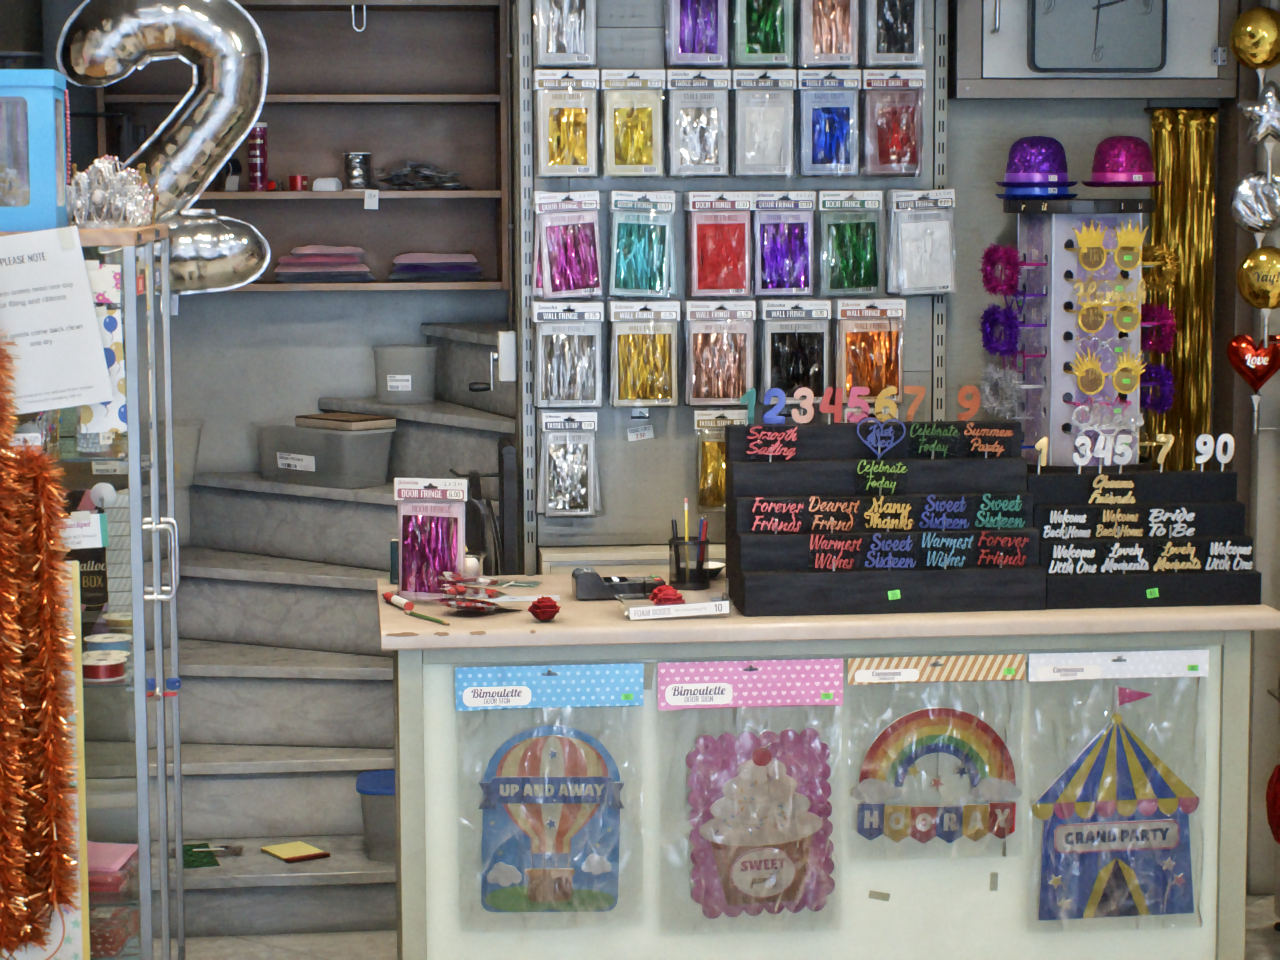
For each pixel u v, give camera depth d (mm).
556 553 6201
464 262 7139
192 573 6963
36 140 4392
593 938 5017
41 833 4462
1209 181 6409
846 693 5021
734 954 5051
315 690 6612
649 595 5087
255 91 5308
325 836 6495
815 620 4979
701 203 6143
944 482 5194
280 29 7227
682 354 6297
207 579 6968
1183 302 6437
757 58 6121
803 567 5079
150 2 5235
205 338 7298
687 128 6111
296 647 6862
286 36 7231
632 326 6159
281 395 7337
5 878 4366
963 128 6394
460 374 7098
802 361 6204
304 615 6840
